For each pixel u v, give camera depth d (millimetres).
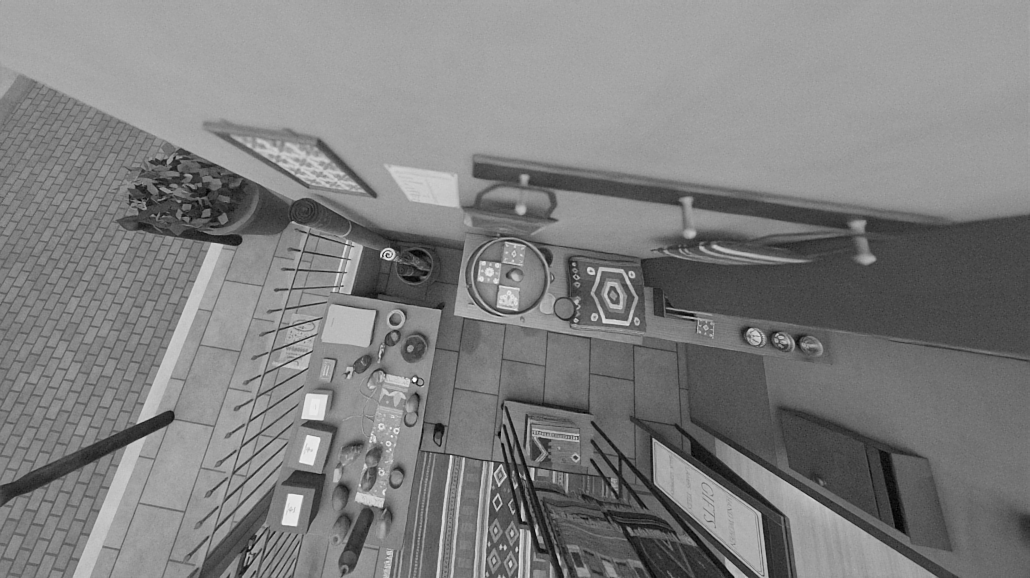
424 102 375
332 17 265
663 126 349
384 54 301
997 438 842
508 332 2054
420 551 1698
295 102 425
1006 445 827
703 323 1262
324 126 488
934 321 489
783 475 1346
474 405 1921
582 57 267
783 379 1404
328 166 676
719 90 281
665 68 265
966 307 460
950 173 355
